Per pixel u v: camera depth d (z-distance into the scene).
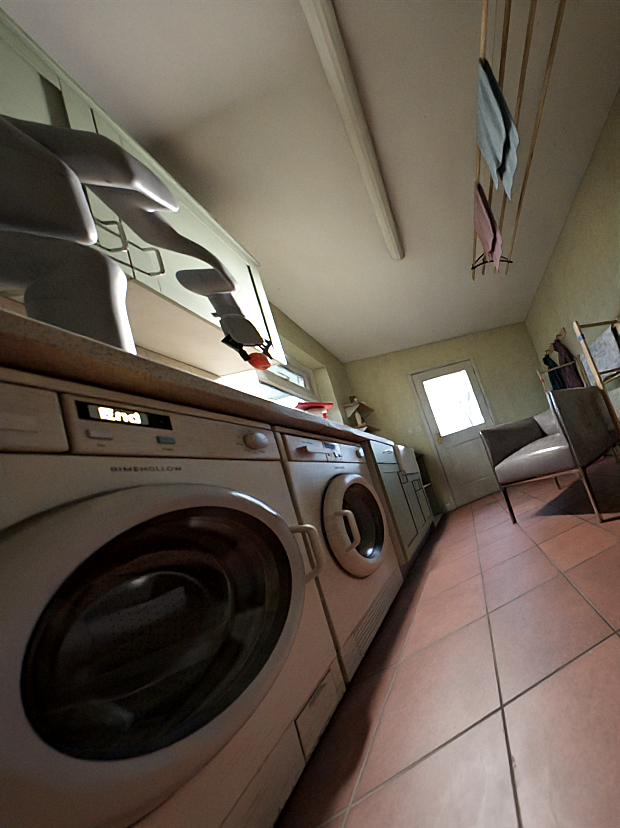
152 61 0.865
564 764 0.351
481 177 1.595
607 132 1.551
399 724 0.504
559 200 1.955
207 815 0.329
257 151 1.149
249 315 1.143
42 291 0.395
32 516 0.280
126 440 0.378
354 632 0.743
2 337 0.276
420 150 1.356
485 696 0.495
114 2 0.758
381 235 1.720
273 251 1.574
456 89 1.186
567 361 2.739
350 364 3.055
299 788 0.452
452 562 1.289
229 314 0.875
